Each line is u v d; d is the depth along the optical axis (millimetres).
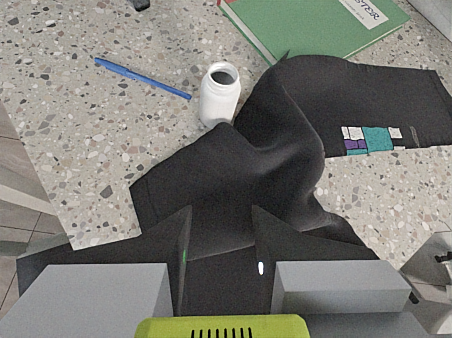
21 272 718
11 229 1027
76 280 69
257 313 260
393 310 72
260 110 352
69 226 264
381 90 410
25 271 720
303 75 360
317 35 406
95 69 338
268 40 383
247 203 292
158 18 390
